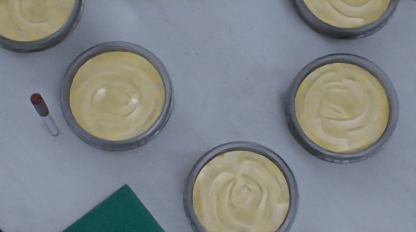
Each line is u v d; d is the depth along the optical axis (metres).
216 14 1.129
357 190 1.096
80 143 1.101
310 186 1.096
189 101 1.111
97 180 1.094
